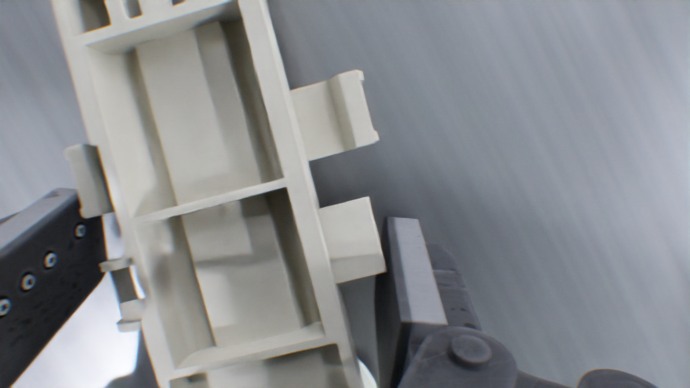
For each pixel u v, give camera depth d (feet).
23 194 0.373
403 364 0.228
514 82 0.342
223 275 0.300
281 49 0.347
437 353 0.195
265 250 0.297
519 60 0.340
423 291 0.241
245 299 0.301
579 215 0.354
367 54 0.345
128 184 0.285
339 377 0.300
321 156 0.304
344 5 0.341
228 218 0.298
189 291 0.312
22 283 0.251
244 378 0.304
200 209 0.299
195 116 0.295
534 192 0.353
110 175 0.277
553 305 0.364
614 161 0.347
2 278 0.235
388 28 0.341
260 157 0.299
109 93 0.288
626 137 0.344
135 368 0.389
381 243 0.332
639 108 0.341
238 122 0.293
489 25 0.338
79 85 0.275
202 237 0.300
